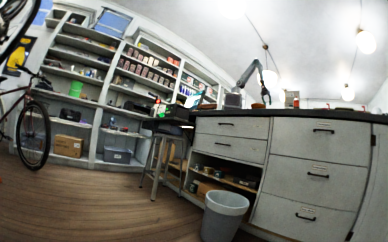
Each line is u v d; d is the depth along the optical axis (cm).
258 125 82.3
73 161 117.5
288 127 65.9
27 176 50.4
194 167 121.8
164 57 245.6
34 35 66.5
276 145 70.1
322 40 128.0
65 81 133.7
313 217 42.3
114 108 145.6
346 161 35.4
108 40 156.8
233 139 95.3
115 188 107.9
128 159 169.5
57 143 107.1
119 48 161.8
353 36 63.2
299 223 47.3
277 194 63.1
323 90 274.7
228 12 135.6
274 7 121.8
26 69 47.1
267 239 61.2
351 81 160.2
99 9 136.7
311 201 46.5
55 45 105.6
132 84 203.3
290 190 57.8
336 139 42.1
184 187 124.5
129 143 217.9
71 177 92.1
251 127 86.0
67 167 108.2
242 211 58.3
